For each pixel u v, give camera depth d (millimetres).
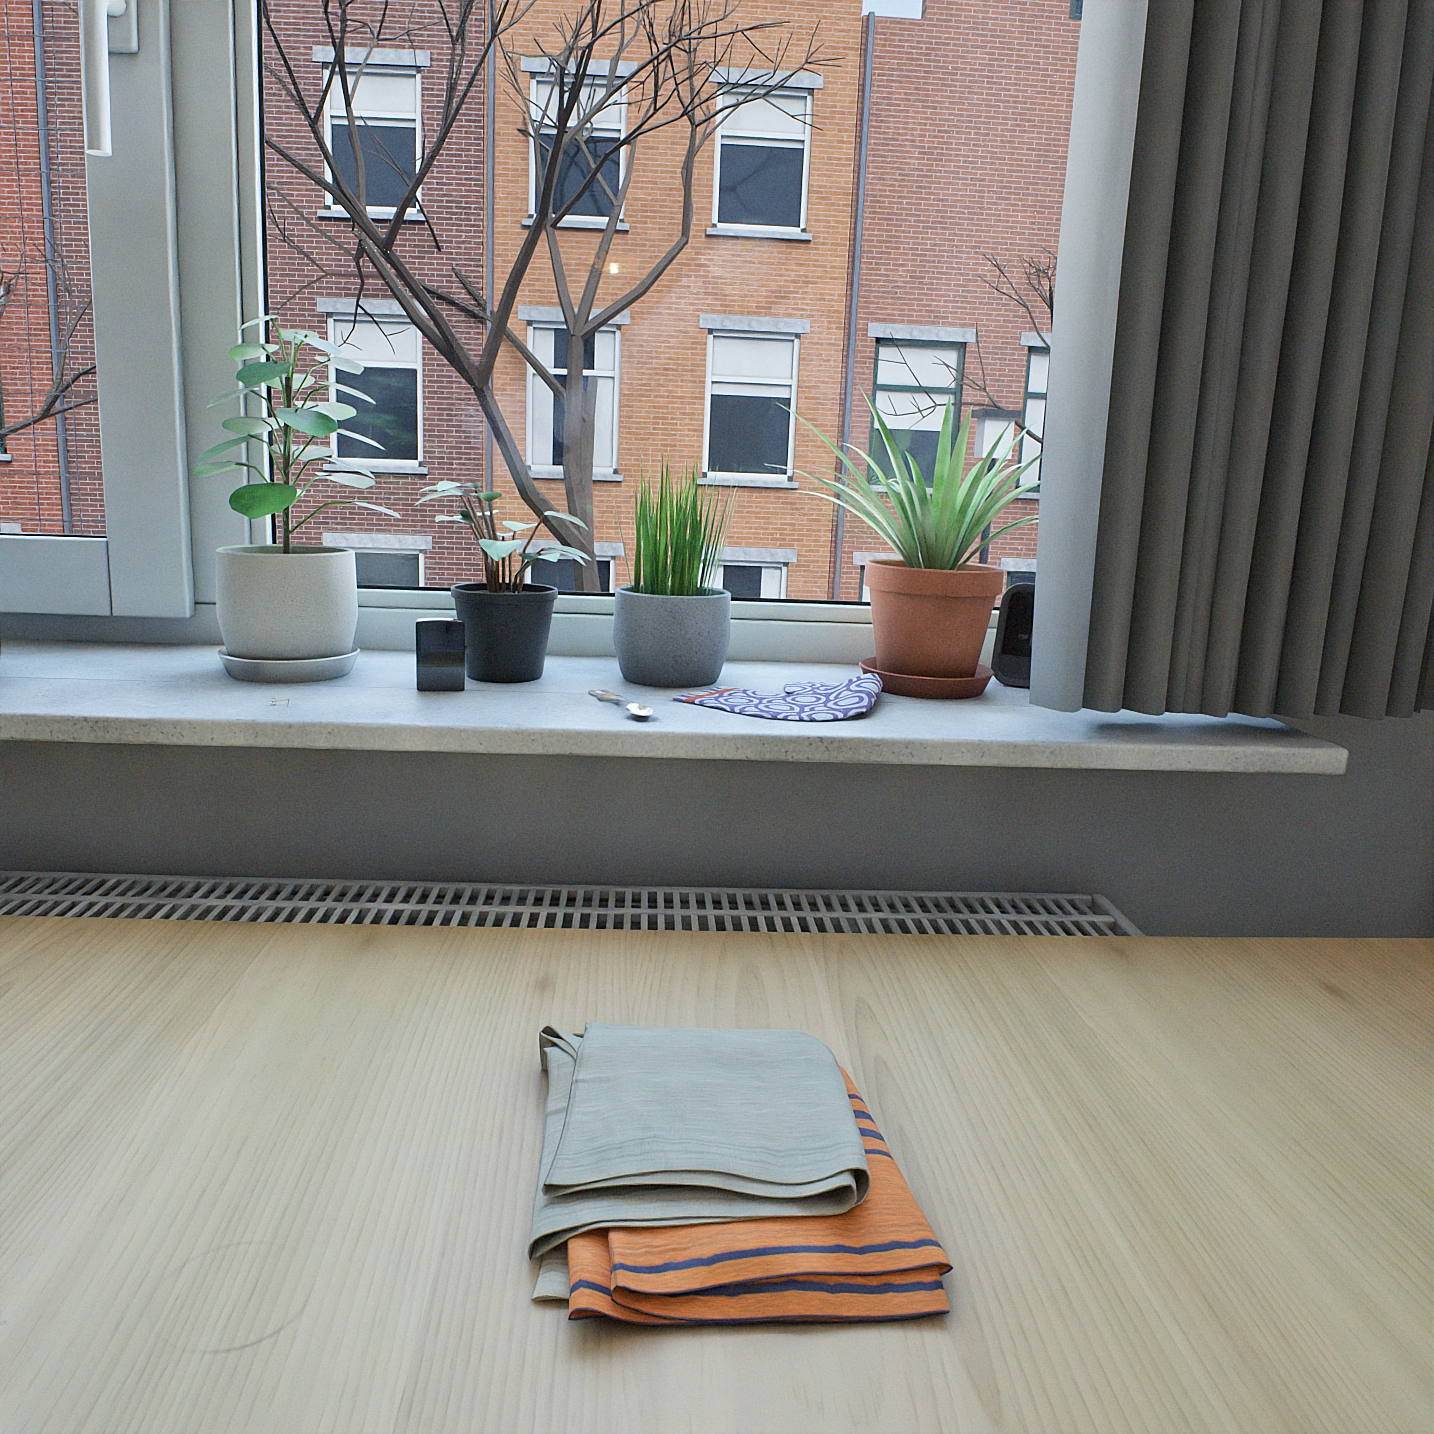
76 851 883
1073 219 752
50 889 823
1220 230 744
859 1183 453
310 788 882
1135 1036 629
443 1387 368
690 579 913
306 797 884
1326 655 819
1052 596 796
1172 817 927
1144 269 738
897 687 914
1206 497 781
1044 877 933
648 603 891
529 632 895
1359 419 784
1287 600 810
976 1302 418
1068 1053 607
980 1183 491
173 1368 369
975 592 888
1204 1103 561
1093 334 748
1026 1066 592
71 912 784
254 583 842
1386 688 815
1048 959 728
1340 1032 640
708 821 906
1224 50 702
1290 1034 636
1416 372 770
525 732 754
